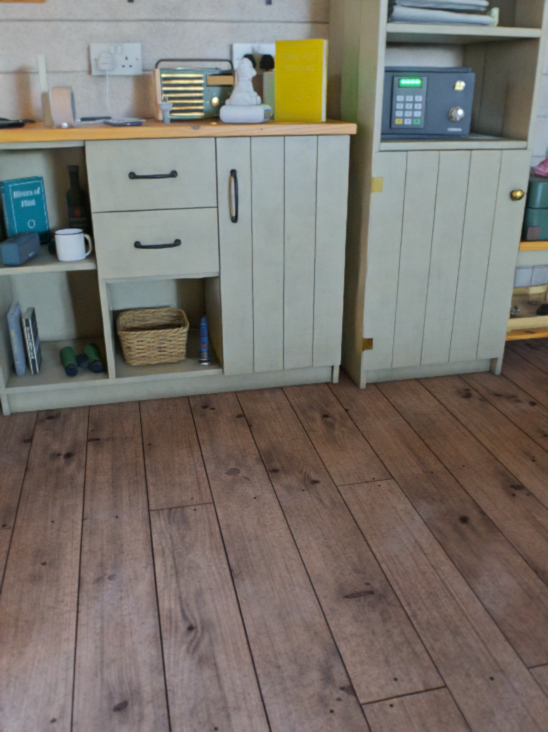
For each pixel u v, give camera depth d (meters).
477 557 1.356
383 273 1.952
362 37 1.795
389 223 1.894
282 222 1.868
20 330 2.001
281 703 1.035
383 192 1.853
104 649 1.136
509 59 1.935
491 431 1.844
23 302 2.176
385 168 1.827
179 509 1.513
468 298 2.050
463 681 1.071
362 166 1.891
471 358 2.141
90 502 1.537
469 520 1.471
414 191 1.872
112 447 1.768
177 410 1.965
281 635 1.166
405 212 1.891
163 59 1.837
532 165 2.408
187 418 1.919
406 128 1.889
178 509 1.513
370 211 1.869
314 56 1.766
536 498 1.551
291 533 1.438
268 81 1.928
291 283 1.947
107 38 1.940
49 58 1.926
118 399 2.007
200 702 1.037
